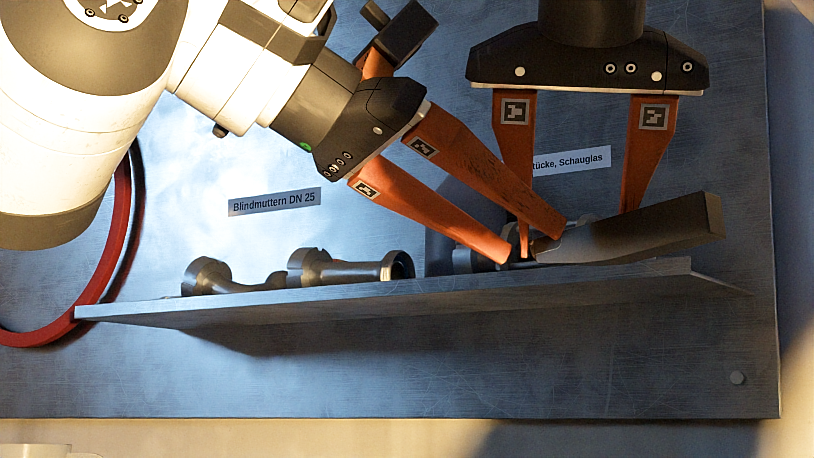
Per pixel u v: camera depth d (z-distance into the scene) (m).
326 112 0.660
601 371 1.210
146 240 1.633
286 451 1.458
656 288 1.086
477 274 1.110
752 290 1.132
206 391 1.524
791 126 1.155
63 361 1.695
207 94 0.647
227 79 0.638
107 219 1.687
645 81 0.648
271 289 1.352
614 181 1.234
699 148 1.185
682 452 1.168
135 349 1.612
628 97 1.240
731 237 1.152
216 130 0.693
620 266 1.027
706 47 1.198
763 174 1.143
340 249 1.432
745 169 1.154
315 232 1.459
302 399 1.430
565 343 1.238
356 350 1.395
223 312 1.341
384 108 0.634
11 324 1.776
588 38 0.622
